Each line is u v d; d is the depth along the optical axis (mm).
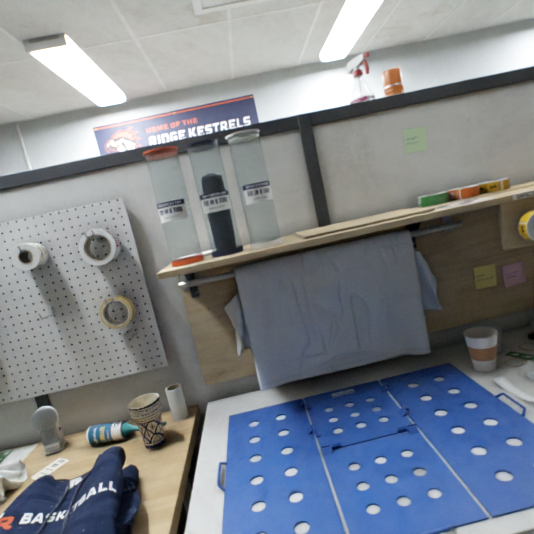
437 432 949
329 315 1271
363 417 1077
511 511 697
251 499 861
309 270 1247
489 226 1364
